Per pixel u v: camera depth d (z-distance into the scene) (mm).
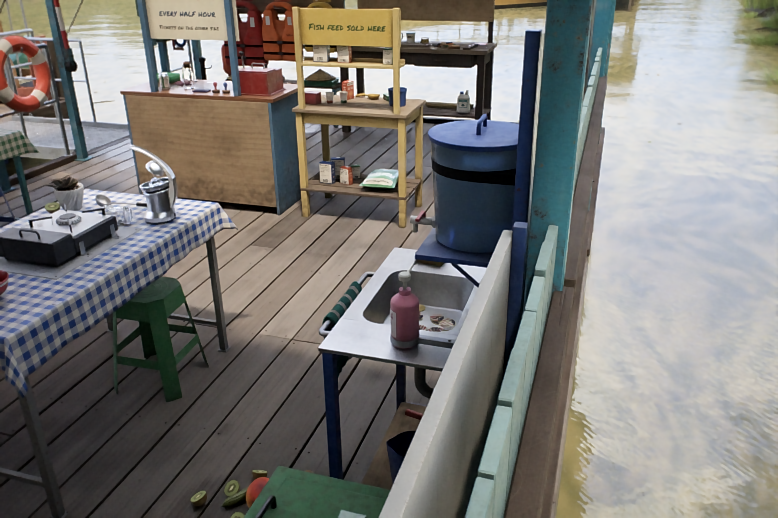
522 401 1014
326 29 4372
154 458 2644
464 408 1000
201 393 3027
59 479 2544
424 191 5430
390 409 2897
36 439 2221
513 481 974
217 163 4972
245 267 4194
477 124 1736
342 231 4703
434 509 858
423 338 1789
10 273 2431
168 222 2859
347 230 4718
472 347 1007
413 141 6799
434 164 1787
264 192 4949
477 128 1737
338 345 1811
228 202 5278
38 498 2458
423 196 5324
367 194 4722
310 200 5273
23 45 5572
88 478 2548
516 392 888
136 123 5048
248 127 4778
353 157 6320
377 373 3143
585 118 2327
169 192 2821
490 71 6920
